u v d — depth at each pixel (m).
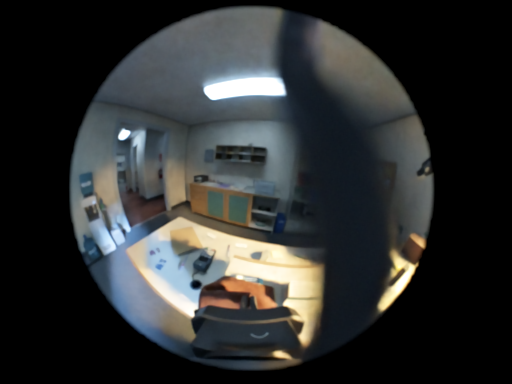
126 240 0.737
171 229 0.693
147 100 0.663
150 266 0.296
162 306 0.281
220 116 1.859
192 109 1.409
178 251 0.488
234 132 2.106
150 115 1.060
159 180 2.704
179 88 0.727
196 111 1.518
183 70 0.441
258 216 2.413
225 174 2.368
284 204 2.232
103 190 0.449
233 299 0.106
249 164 2.202
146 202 2.176
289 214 1.991
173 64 0.299
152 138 2.033
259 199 2.315
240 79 0.755
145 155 1.957
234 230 1.965
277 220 1.939
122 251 0.518
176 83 0.610
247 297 0.100
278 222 1.945
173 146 1.981
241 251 0.648
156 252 0.414
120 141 1.661
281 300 0.133
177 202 2.446
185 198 2.774
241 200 1.903
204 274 0.408
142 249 0.368
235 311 0.054
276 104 1.253
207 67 0.501
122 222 0.820
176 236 0.623
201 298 0.107
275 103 1.229
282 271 0.221
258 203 2.341
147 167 2.127
